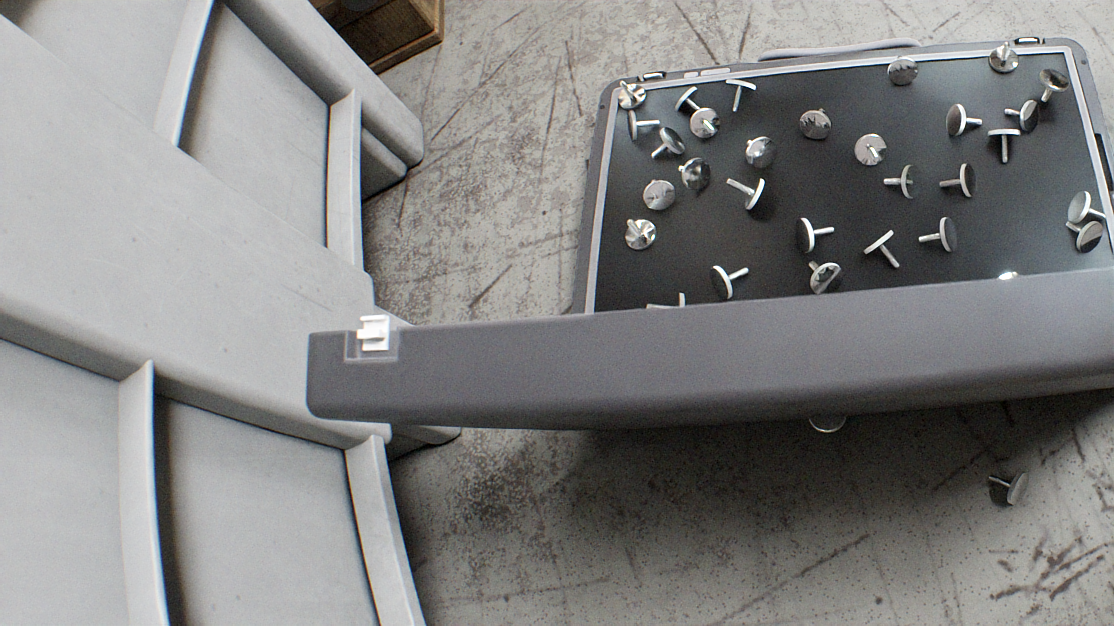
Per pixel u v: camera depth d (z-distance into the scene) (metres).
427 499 0.549
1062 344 0.262
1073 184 0.631
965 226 0.613
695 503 0.561
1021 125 0.640
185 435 0.272
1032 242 0.607
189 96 0.351
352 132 0.555
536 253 0.659
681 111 0.666
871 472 0.575
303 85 0.526
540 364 0.255
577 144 0.714
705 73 0.693
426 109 0.741
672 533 0.549
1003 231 0.611
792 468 0.575
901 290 0.266
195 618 0.223
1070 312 0.265
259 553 0.294
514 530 0.543
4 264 0.158
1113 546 0.547
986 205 0.622
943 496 0.566
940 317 0.264
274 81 0.475
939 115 0.662
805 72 0.685
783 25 0.781
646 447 0.580
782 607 0.525
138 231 0.254
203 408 0.294
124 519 0.202
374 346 0.260
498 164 0.705
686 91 0.677
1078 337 0.263
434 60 0.775
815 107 0.667
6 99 0.169
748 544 0.547
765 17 0.787
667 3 0.801
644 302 0.582
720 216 0.617
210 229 0.321
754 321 0.262
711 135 0.650
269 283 0.370
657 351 0.258
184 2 0.355
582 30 0.786
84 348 0.201
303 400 0.366
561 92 0.745
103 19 0.264
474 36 0.790
